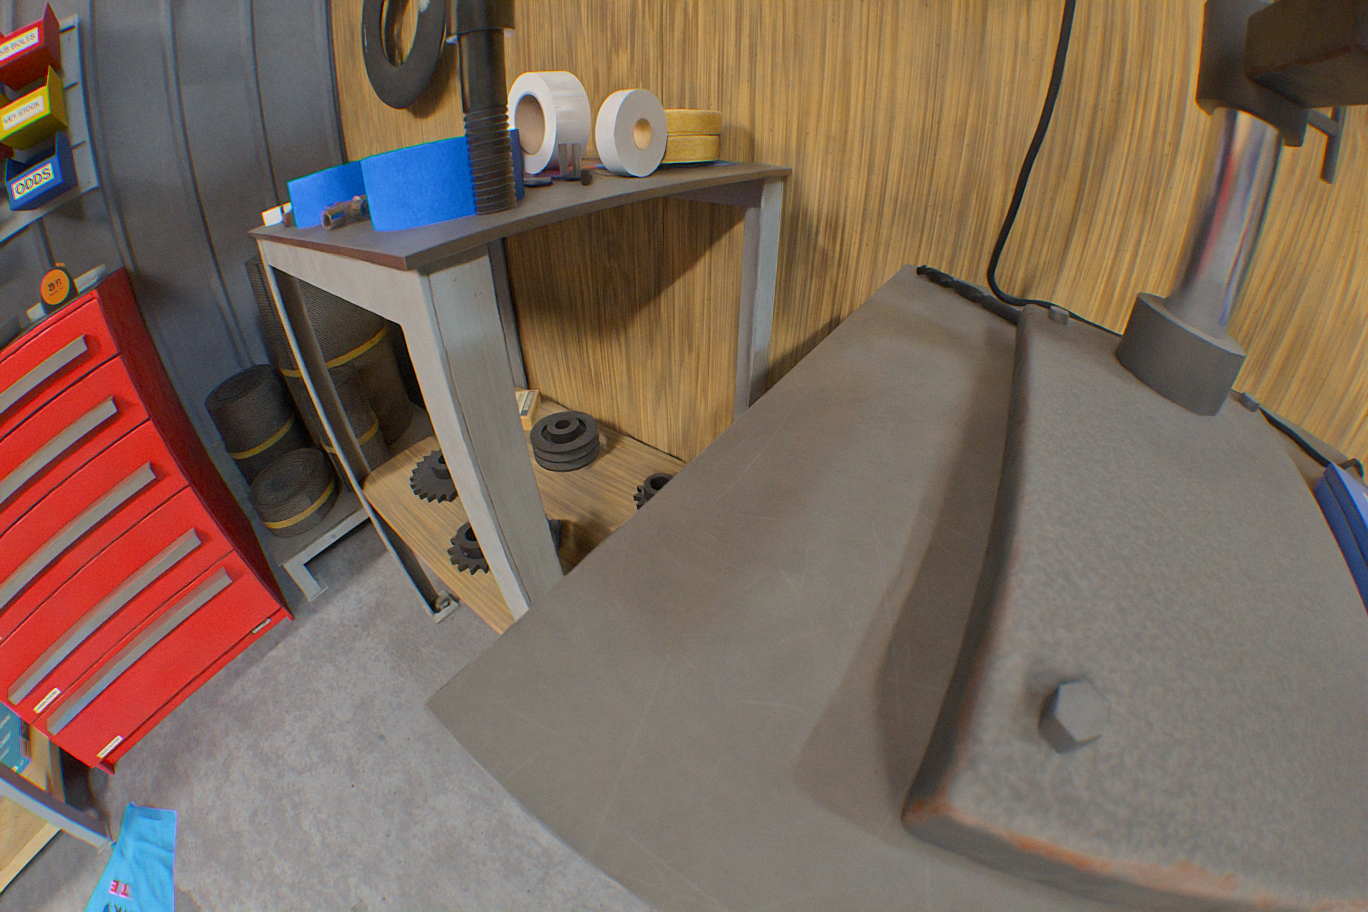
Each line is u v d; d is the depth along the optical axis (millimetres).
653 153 371
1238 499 131
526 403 913
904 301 365
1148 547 116
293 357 957
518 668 126
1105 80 255
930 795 77
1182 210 268
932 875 78
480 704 116
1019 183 274
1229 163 127
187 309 829
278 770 621
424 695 832
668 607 146
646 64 501
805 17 377
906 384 257
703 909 77
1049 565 115
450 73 681
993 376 270
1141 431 171
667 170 412
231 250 888
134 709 504
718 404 739
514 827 646
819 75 409
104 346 410
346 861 522
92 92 334
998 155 357
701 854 88
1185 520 124
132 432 494
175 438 653
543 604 145
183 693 658
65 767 345
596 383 887
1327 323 195
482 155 228
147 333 716
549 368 953
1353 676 52
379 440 1081
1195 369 178
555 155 410
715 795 100
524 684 122
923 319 336
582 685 123
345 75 875
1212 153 136
